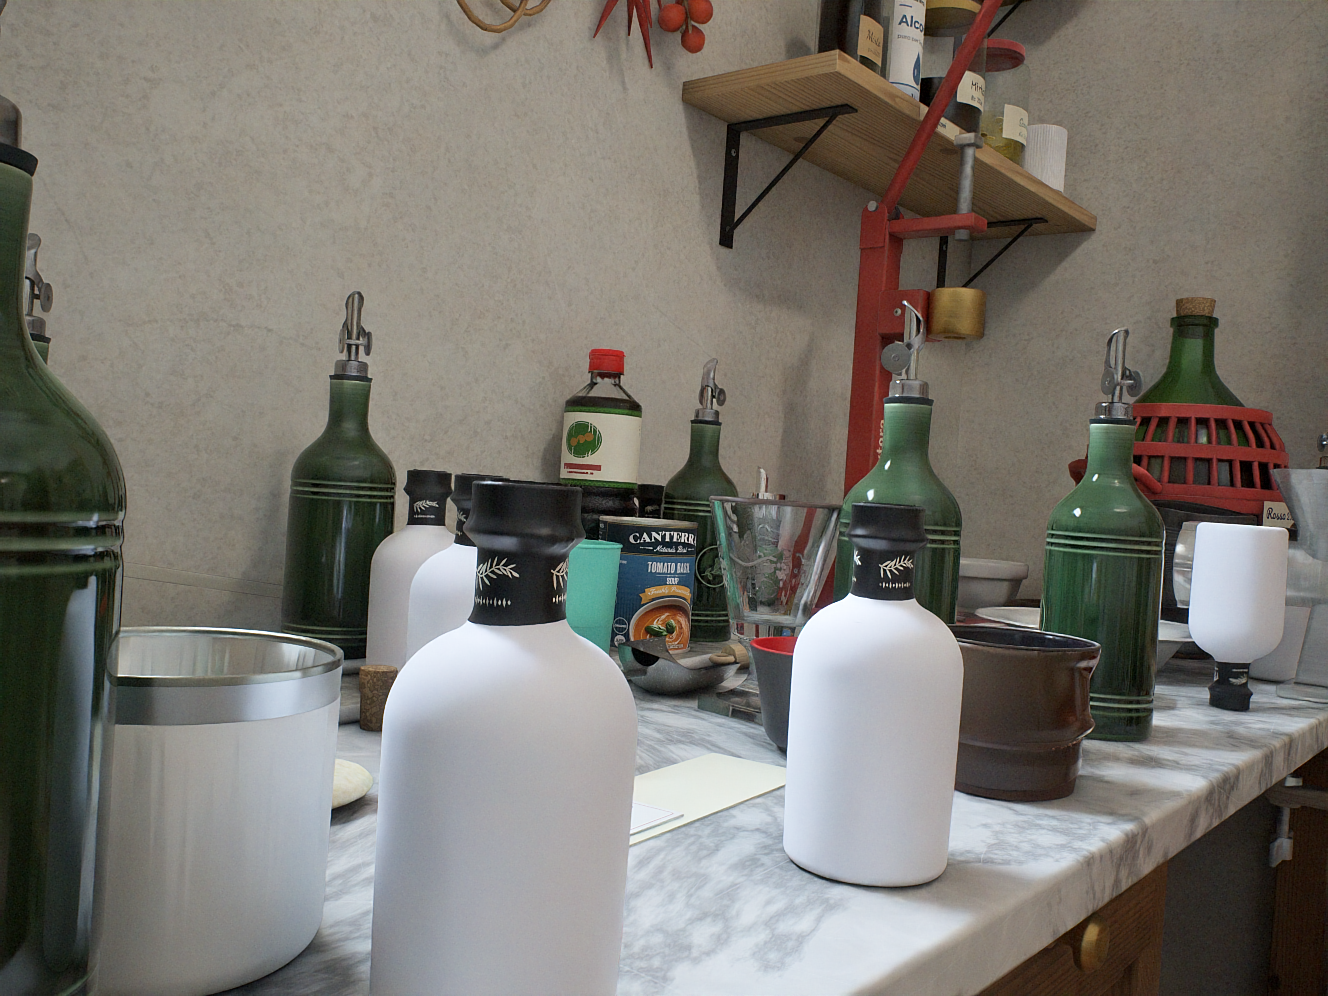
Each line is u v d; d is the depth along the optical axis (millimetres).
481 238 1078
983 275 1868
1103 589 753
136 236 830
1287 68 1601
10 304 254
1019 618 1182
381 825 297
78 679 248
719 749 654
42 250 781
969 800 579
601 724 291
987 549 1849
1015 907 439
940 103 1270
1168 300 1689
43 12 773
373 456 840
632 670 783
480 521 300
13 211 253
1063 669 587
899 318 1268
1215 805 665
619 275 1229
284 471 934
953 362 1855
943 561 699
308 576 823
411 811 285
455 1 1038
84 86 796
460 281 1062
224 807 308
